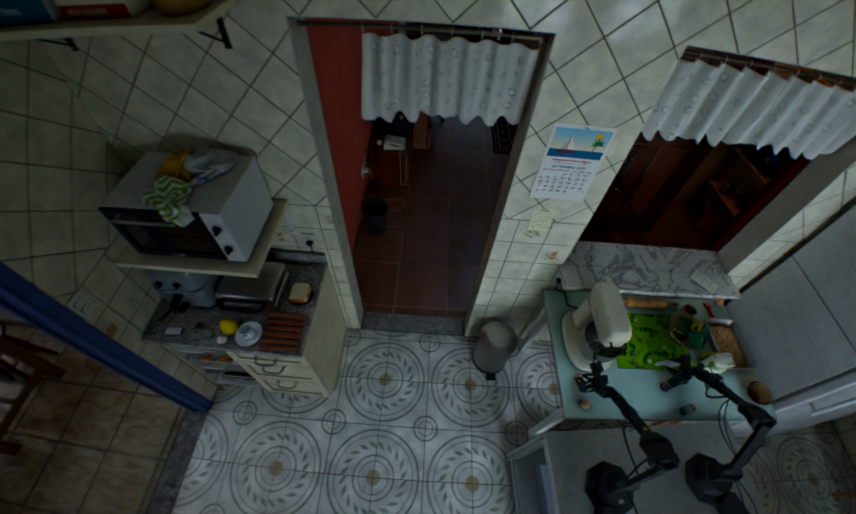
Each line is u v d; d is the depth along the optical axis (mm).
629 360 1739
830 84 2147
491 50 1100
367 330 2605
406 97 1231
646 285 1772
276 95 1167
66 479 1855
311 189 1510
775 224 1553
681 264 1873
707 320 1872
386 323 2649
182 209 1107
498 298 2150
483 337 2218
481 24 963
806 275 1530
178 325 1627
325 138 1440
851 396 1410
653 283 1782
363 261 3012
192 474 1944
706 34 925
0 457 1881
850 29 854
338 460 2049
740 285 1911
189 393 1965
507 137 4326
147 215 1117
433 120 4508
